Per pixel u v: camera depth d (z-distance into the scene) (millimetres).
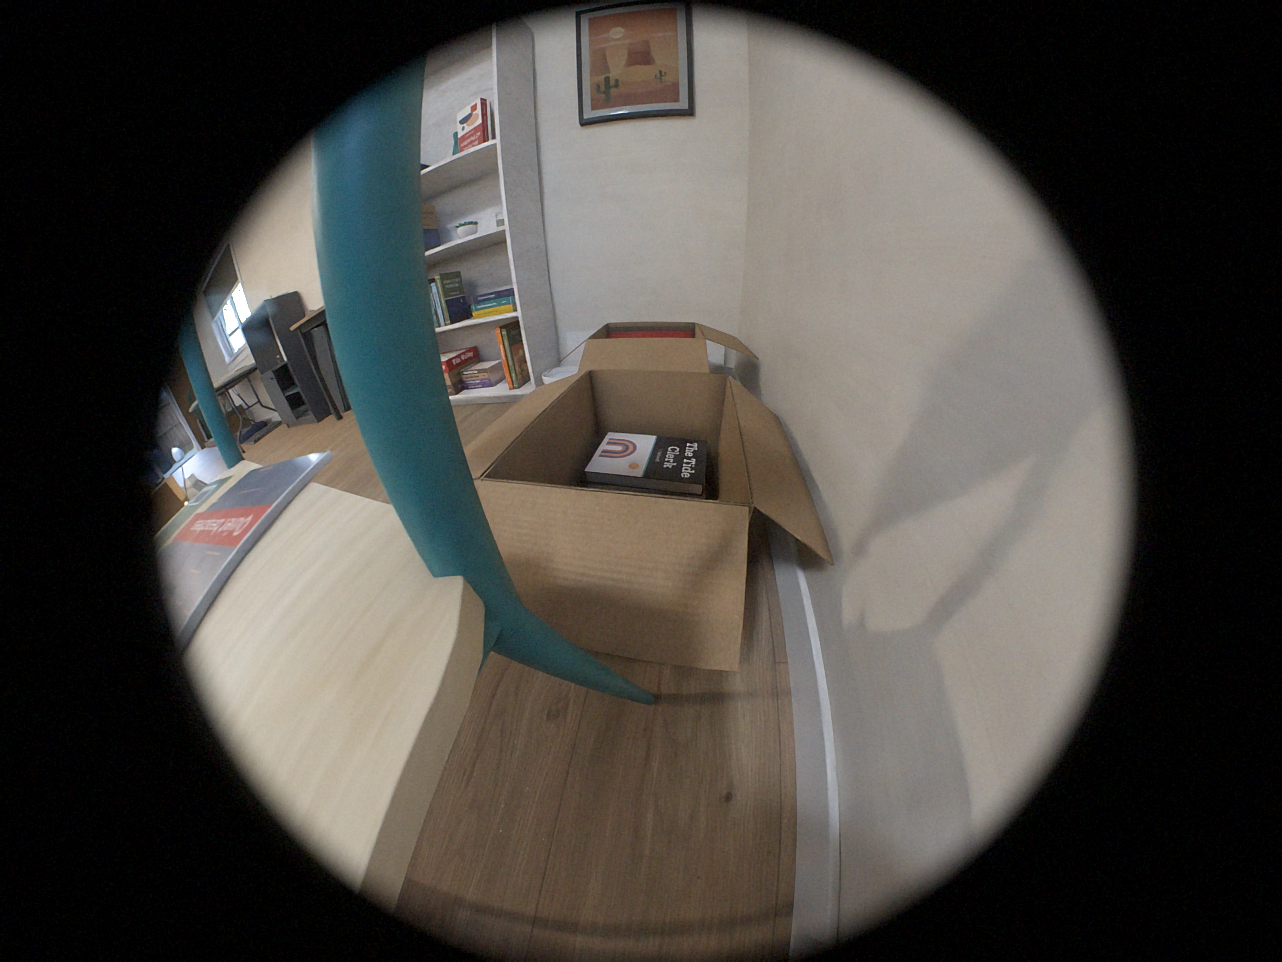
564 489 299
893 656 202
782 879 171
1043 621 72
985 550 126
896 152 129
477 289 1153
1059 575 68
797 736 317
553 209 918
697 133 657
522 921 129
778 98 322
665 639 231
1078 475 60
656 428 691
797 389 525
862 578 282
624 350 729
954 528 159
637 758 324
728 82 481
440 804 238
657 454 621
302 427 1543
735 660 218
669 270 1066
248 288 948
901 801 120
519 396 1290
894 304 215
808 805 225
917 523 204
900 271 193
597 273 1106
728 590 243
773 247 600
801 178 356
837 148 218
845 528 335
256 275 896
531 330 1075
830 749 241
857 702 234
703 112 590
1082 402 54
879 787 151
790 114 304
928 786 104
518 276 899
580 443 621
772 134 427
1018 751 55
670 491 570
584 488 299
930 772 110
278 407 1447
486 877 170
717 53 391
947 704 124
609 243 1013
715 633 229
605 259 1061
